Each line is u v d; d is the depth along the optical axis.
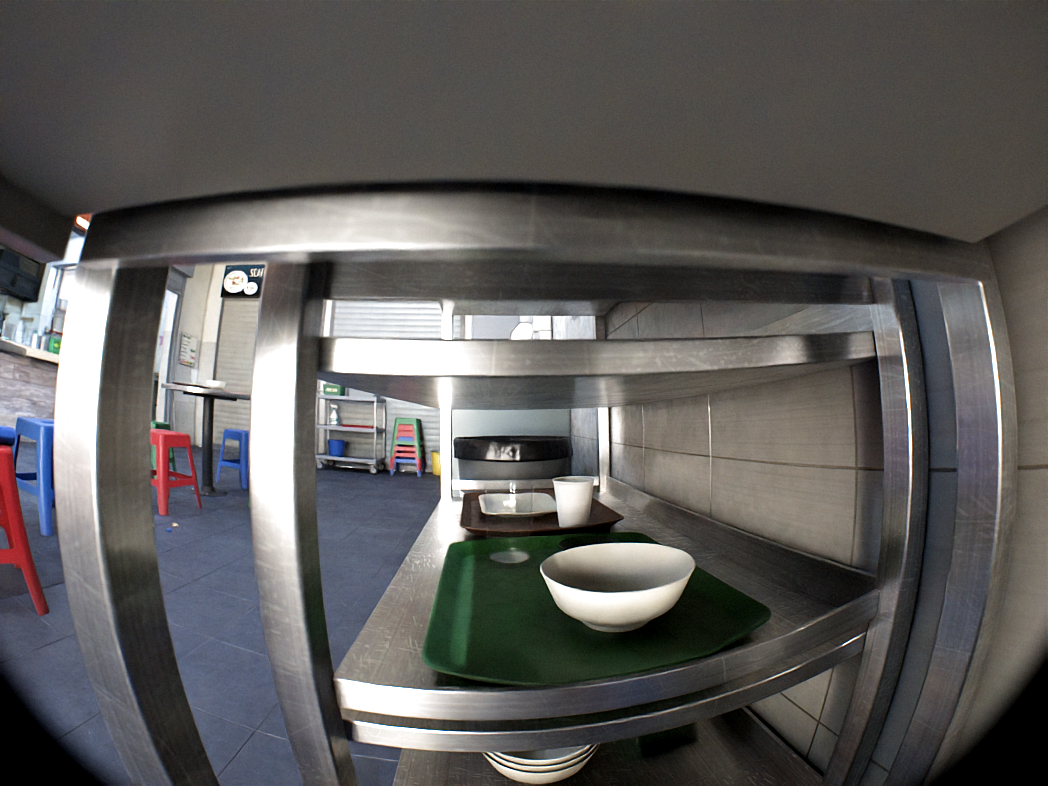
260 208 0.113
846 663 0.212
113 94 0.056
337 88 0.072
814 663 0.183
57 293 4.811
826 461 0.328
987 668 0.077
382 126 0.085
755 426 0.466
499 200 0.118
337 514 2.326
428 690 0.169
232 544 1.410
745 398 0.496
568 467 1.623
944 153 0.073
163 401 3.999
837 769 0.129
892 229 0.130
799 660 0.190
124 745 0.052
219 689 0.476
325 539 1.775
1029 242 0.124
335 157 0.095
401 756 0.302
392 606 0.359
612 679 0.179
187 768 0.065
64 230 0.099
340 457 4.248
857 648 0.184
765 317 0.461
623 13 0.057
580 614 0.294
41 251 0.088
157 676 0.083
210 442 2.321
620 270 0.244
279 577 0.164
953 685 0.081
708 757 0.267
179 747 0.070
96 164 0.076
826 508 0.314
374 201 0.116
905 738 0.088
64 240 0.099
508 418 1.663
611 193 0.121
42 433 0.873
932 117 0.062
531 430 1.656
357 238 0.112
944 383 0.199
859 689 0.163
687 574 0.296
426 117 0.084
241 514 1.916
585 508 0.704
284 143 0.087
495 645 0.284
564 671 0.239
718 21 0.055
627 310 1.010
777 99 0.072
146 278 0.133
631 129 0.088
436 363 0.232
